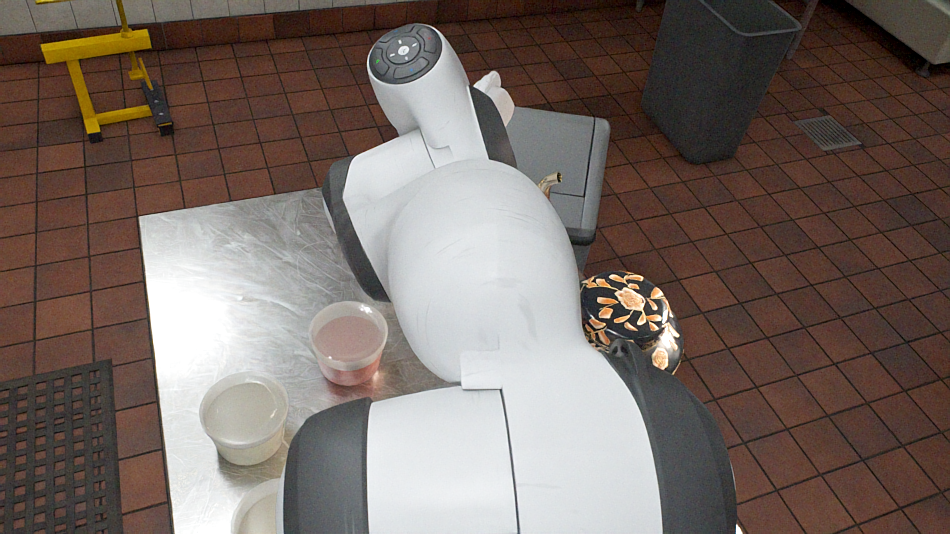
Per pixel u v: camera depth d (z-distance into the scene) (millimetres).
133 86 3170
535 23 3896
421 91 658
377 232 498
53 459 1991
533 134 1850
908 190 3221
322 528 319
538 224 387
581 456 331
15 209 2611
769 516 2093
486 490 321
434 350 371
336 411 359
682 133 3186
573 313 378
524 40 3763
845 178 3234
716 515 331
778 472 2194
